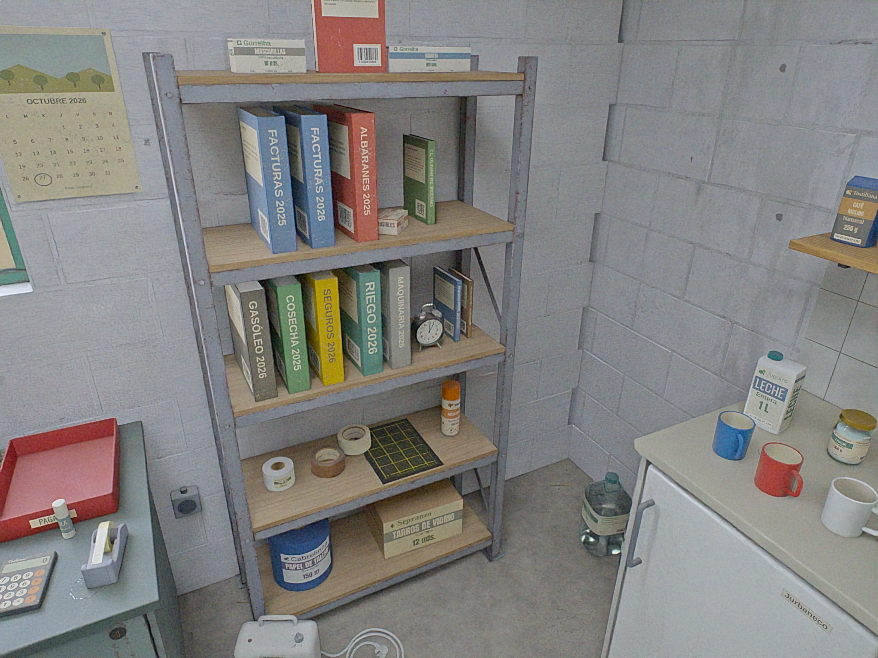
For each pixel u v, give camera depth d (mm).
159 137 1449
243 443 1959
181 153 1216
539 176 2087
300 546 1878
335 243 1498
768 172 1659
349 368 1721
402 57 1451
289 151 1473
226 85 1206
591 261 2395
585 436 2656
